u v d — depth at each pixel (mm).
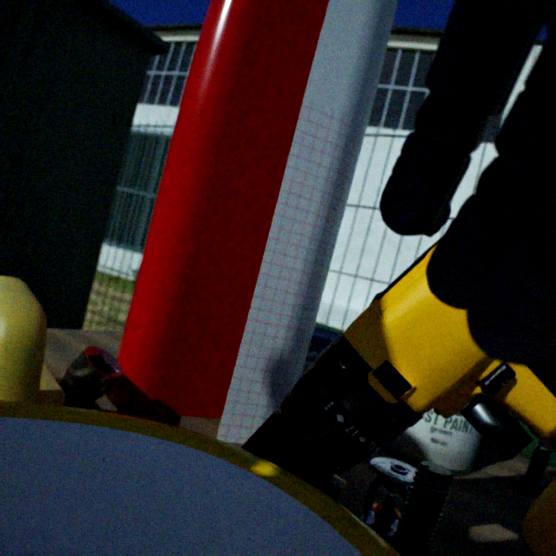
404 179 89
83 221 858
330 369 194
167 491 177
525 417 182
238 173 337
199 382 348
